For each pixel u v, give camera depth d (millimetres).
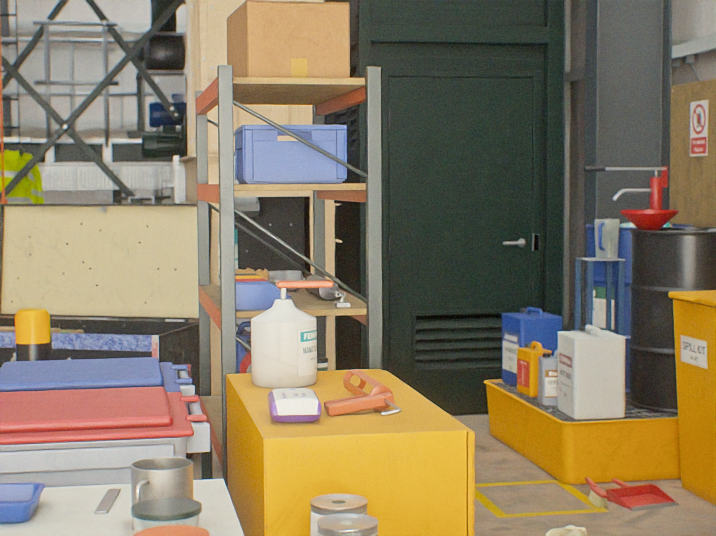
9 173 11665
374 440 2642
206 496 2525
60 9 11759
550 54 7632
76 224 6766
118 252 6698
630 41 7402
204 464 4562
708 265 6034
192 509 2081
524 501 5634
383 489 2652
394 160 7525
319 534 2280
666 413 6127
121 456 2690
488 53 7631
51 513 2401
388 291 7568
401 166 7536
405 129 7525
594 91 7324
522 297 7734
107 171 11346
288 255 7363
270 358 3224
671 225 6948
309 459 2618
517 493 5779
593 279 6823
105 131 11852
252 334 3270
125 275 6682
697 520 5303
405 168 7541
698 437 5658
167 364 3695
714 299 5459
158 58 12377
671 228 6578
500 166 7651
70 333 6045
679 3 7705
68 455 2669
